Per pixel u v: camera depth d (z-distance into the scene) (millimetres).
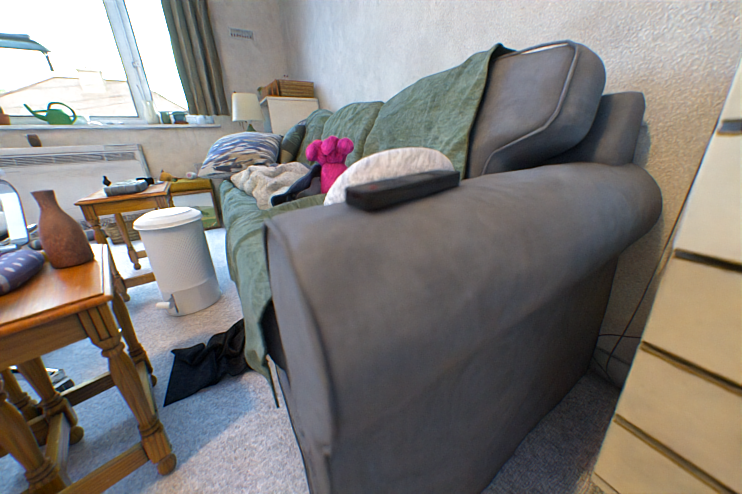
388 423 311
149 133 2378
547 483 554
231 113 2673
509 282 287
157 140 2420
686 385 313
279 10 2669
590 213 404
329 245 210
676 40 549
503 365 450
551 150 575
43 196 516
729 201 254
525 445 623
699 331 295
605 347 776
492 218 305
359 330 195
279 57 2776
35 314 401
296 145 1633
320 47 2023
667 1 549
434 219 272
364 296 204
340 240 218
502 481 560
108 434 684
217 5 2407
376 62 1451
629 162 600
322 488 303
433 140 682
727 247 261
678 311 306
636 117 543
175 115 2434
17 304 424
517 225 313
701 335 295
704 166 263
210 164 1403
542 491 542
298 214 270
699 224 274
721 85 513
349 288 199
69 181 2071
